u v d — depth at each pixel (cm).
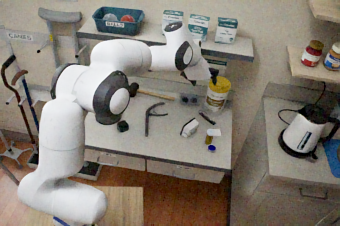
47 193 72.6
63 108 64.1
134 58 75.2
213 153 137.0
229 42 128.2
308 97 153.4
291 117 147.2
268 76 150.0
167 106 157.3
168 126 147.0
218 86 141.7
